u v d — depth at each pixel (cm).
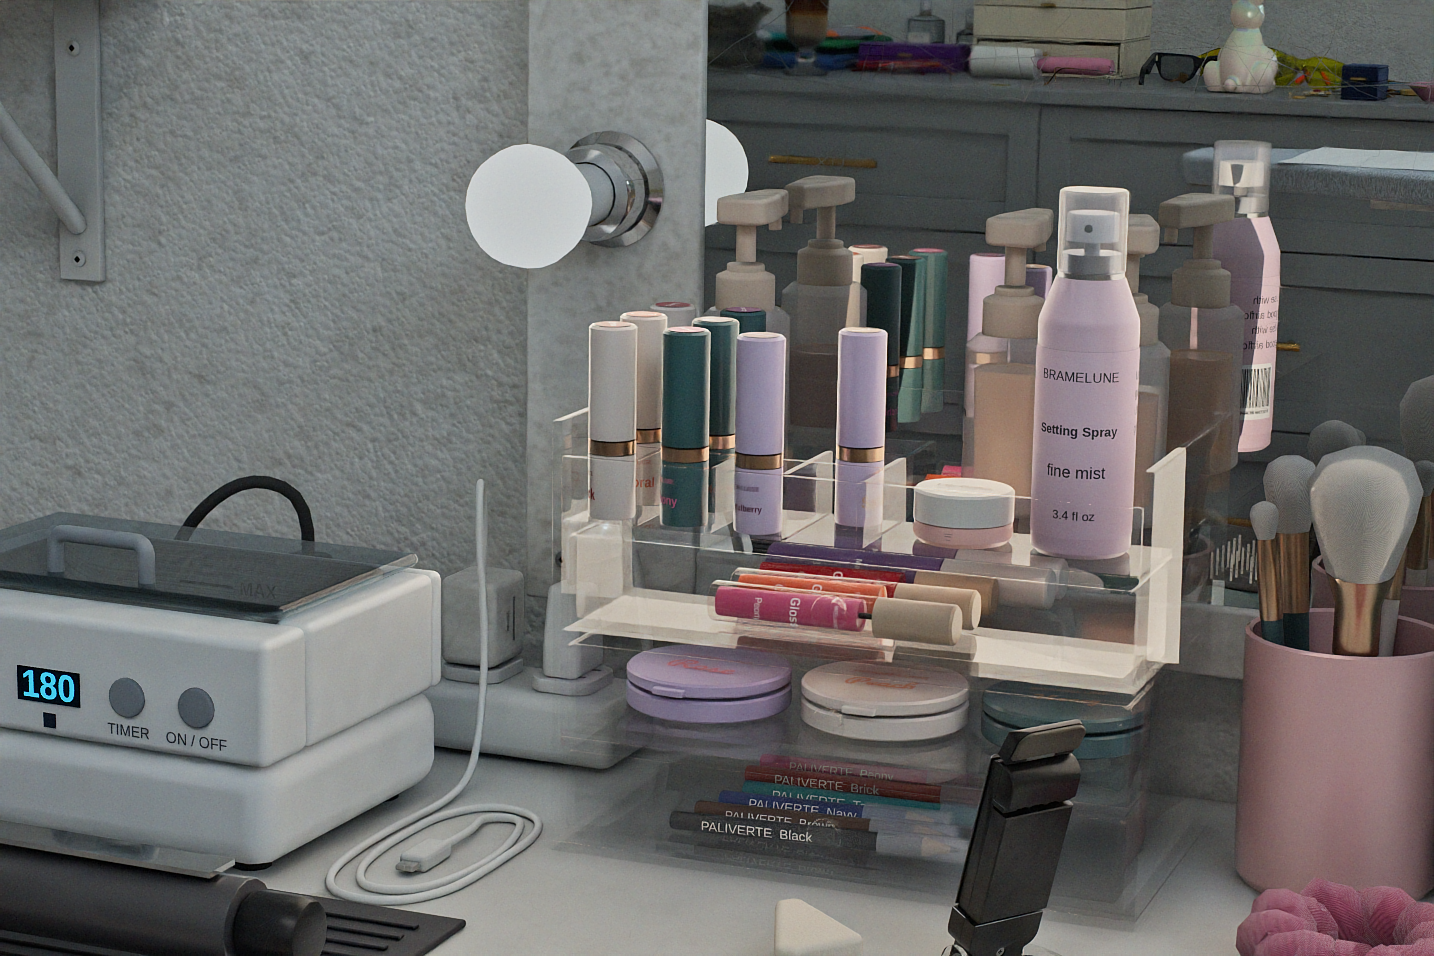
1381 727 112.6
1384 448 111.2
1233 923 112.7
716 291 124.9
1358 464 110.0
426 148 138.8
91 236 146.2
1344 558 110.8
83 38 144.3
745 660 122.8
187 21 142.6
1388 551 110.4
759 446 114.5
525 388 138.9
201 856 101.8
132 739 116.4
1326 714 112.8
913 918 112.7
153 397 147.1
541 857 119.0
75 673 116.9
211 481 146.6
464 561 141.8
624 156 129.3
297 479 144.7
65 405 149.2
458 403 140.5
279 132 141.7
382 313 141.2
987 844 102.9
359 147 140.1
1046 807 103.1
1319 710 112.9
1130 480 112.1
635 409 117.2
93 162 145.4
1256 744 115.2
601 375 116.4
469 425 140.4
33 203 147.9
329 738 119.4
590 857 119.1
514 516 140.3
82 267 146.7
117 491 148.9
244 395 145.0
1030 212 120.1
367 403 142.4
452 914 112.3
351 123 140.1
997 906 103.8
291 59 140.7
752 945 109.5
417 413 141.4
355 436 143.0
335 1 139.3
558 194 121.9
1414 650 118.2
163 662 115.2
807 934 104.4
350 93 139.8
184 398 146.4
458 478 141.2
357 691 120.0
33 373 149.7
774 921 112.1
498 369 139.3
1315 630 119.7
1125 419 111.2
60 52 145.0
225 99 142.5
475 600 131.8
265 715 113.9
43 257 148.2
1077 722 102.3
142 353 146.9
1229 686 128.1
